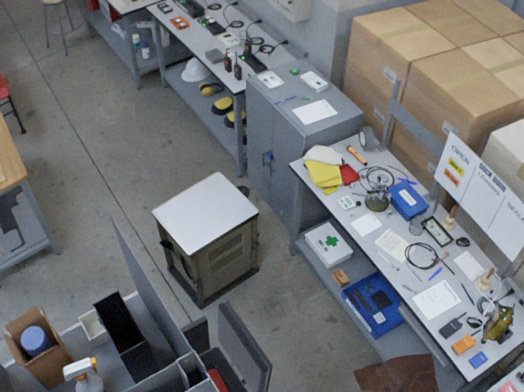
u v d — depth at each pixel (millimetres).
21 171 3071
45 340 1437
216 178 3340
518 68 2731
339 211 2924
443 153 2665
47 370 1485
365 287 3539
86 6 4882
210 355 3007
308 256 3637
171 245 3508
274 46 3578
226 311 2559
